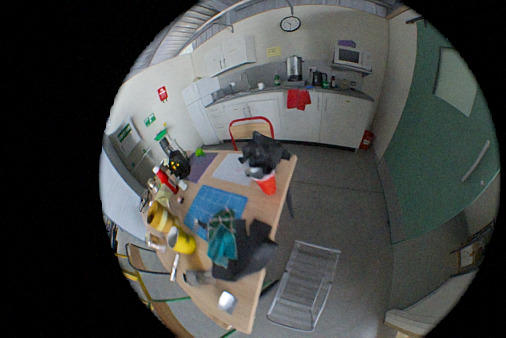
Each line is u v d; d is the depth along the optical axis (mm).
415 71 362
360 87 1267
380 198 1165
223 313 117
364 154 1672
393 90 886
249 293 190
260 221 337
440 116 301
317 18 484
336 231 978
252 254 251
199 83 985
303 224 1038
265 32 715
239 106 1336
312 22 559
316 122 1403
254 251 255
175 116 1150
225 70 1063
